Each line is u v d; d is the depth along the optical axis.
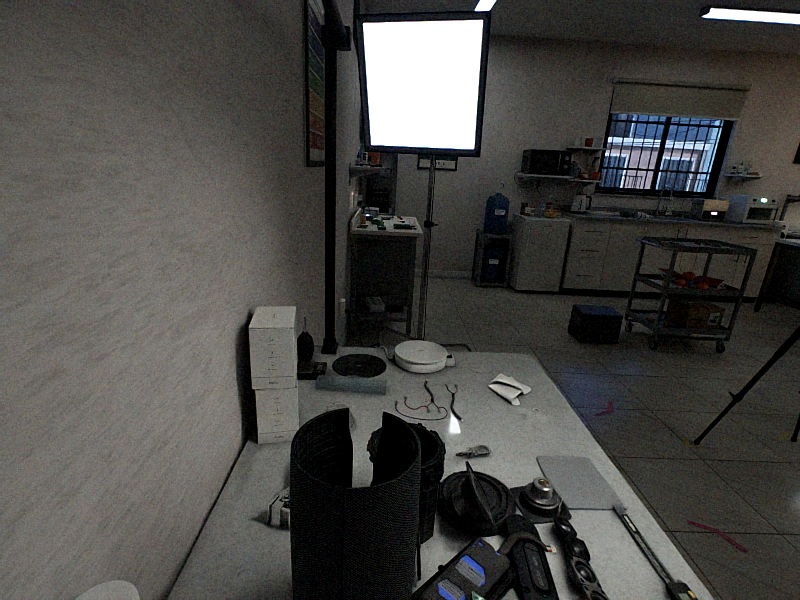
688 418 2.516
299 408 1.055
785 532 1.730
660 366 3.188
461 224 5.190
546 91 4.753
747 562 1.584
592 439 0.996
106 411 0.458
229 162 0.779
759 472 2.080
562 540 0.718
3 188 0.324
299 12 1.292
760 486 1.984
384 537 0.450
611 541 0.722
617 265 4.769
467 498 0.687
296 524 0.470
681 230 4.661
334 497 0.428
